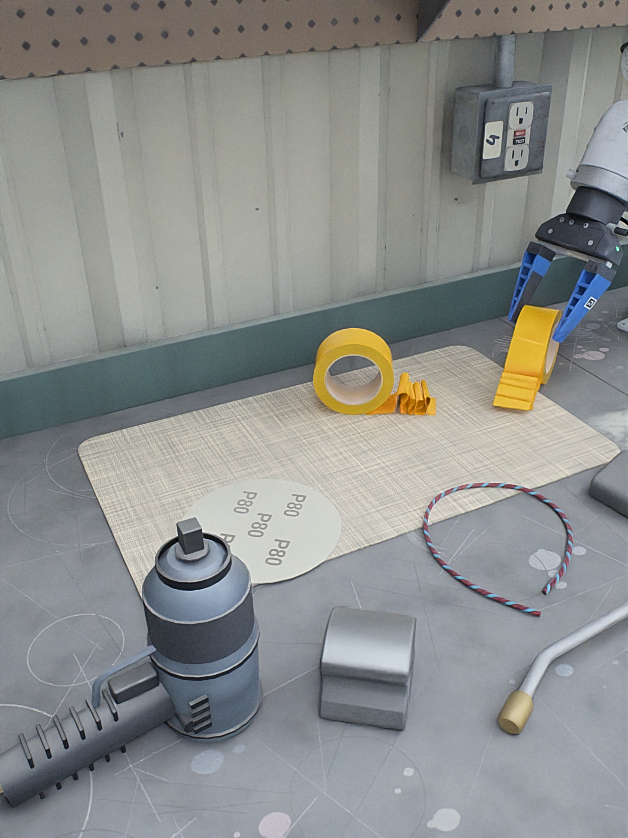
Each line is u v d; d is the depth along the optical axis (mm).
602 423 880
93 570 696
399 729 547
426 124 1001
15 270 857
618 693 574
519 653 608
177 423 894
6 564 704
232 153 909
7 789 485
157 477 807
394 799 508
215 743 546
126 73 815
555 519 742
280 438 864
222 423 892
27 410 874
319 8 808
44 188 837
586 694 574
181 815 502
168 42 760
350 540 719
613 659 600
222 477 805
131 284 902
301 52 890
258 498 772
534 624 632
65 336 921
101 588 677
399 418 894
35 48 714
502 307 1112
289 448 847
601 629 602
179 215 915
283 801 508
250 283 995
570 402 920
